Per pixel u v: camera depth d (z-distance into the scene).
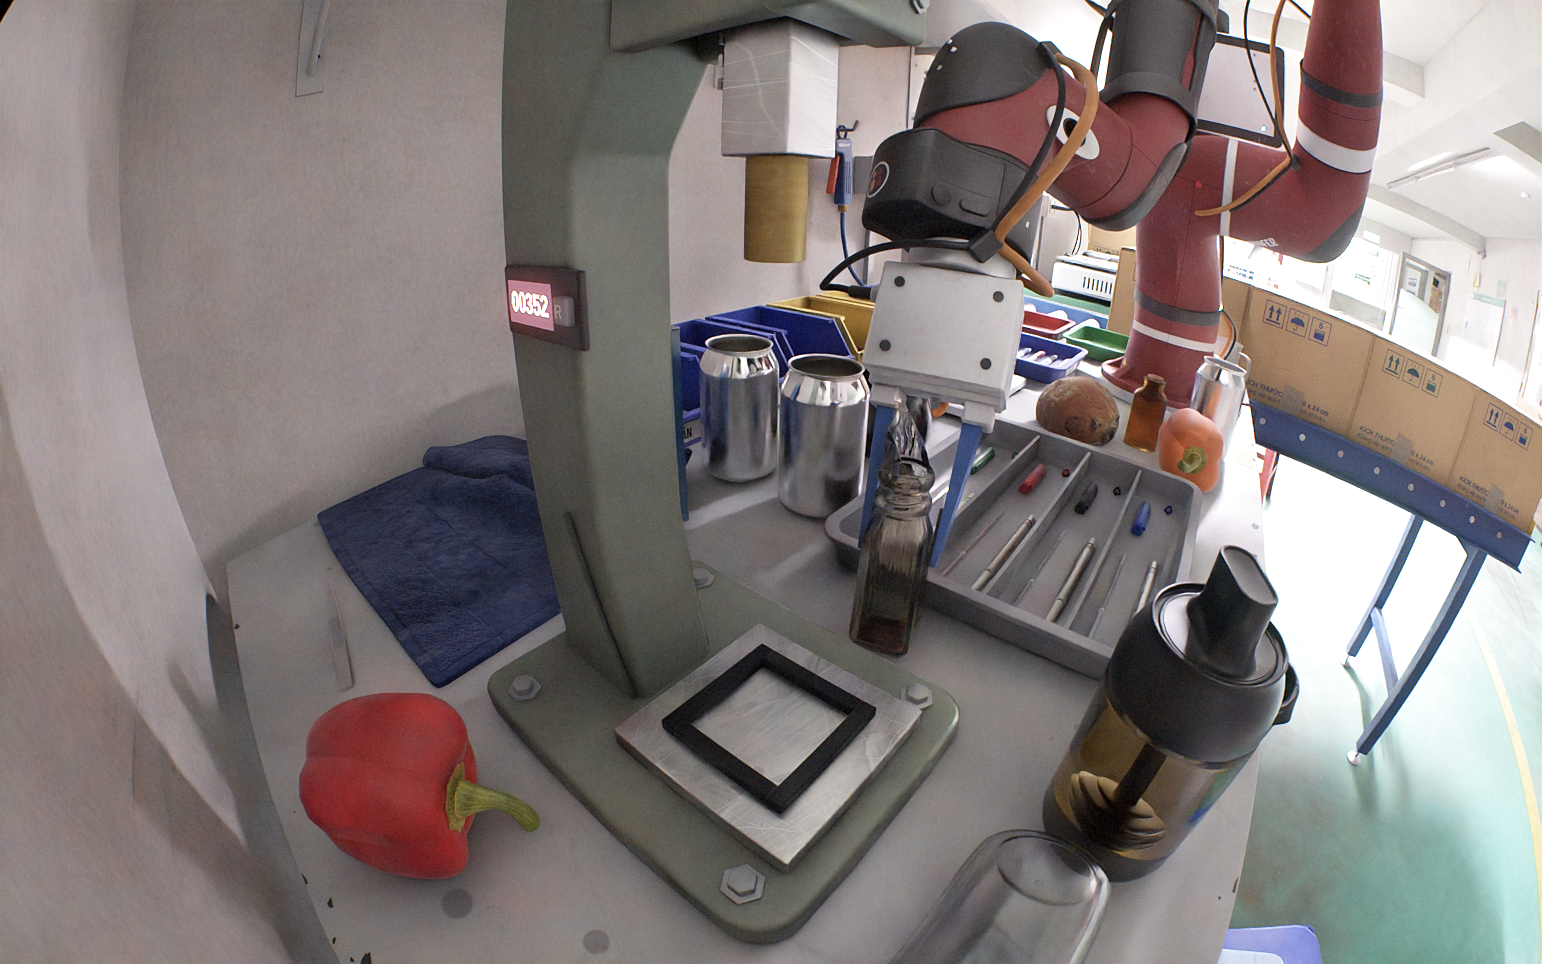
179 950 0.061
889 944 0.189
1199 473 0.520
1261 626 0.144
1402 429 0.790
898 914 0.201
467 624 0.330
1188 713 0.152
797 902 0.190
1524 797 0.616
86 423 0.135
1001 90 0.279
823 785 0.228
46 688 0.056
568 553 0.256
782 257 0.156
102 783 0.069
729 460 0.494
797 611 0.370
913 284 0.313
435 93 0.400
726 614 0.337
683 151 0.666
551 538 0.273
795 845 0.203
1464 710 1.006
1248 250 3.079
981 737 0.284
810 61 0.128
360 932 0.154
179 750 0.148
